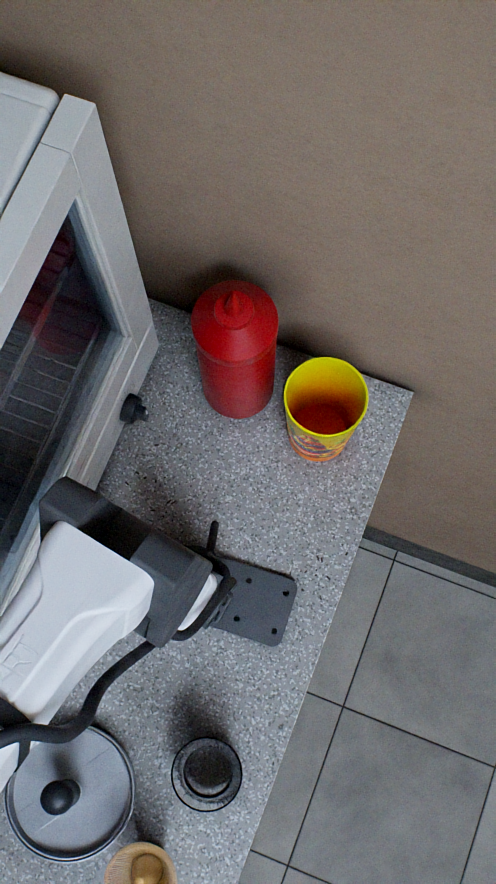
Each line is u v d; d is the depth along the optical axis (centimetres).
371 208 72.8
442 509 146.2
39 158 61.0
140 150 77.9
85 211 68.4
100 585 50.3
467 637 182.6
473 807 174.1
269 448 101.7
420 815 173.9
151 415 103.0
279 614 95.8
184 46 62.8
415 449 123.7
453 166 63.9
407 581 185.8
